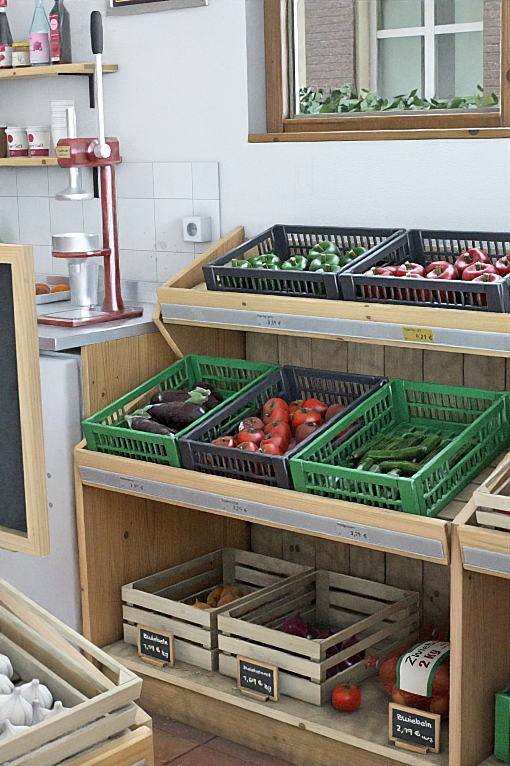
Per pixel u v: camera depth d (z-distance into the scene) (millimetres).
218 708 2972
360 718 2790
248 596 3127
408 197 3127
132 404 3216
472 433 2608
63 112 3693
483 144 2972
